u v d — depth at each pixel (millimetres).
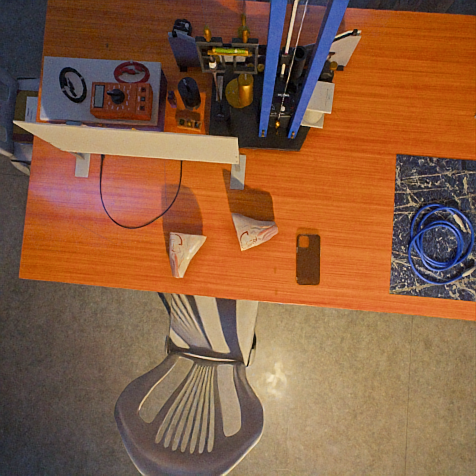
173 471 655
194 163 777
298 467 1472
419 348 1487
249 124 750
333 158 772
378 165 769
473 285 749
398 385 1481
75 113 705
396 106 775
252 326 1079
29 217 779
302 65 607
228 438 727
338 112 777
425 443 1466
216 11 795
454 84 775
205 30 454
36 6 1604
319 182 769
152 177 778
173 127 783
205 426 1488
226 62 769
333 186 768
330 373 1490
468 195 760
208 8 796
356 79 780
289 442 1478
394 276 754
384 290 754
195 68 789
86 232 774
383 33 784
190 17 796
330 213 765
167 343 1195
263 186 771
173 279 765
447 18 783
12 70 1590
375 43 784
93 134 576
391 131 772
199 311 1091
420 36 782
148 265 767
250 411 789
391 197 764
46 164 784
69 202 779
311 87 518
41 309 1529
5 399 1512
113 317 1521
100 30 798
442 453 1463
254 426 738
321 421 1480
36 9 1603
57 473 1491
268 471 1473
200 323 1093
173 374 1503
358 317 1500
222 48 494
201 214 771
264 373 1495
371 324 1497
